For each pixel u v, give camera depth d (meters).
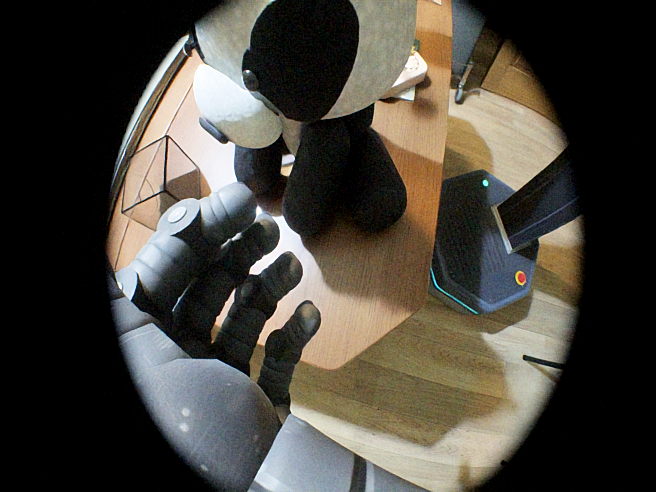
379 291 0.280
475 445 0.857
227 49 0.113
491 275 0.781
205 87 0.131
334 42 0.103
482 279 0.778
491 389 0.912
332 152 0.205
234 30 0.102
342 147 0.208
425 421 0.891
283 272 0.089
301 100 0.130
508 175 1.158
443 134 0.334
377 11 0.100
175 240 0.054
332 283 0.282
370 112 0.235
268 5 0.089
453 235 0.816
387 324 0.271
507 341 0.958
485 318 0.987
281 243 0.295
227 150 0.330
